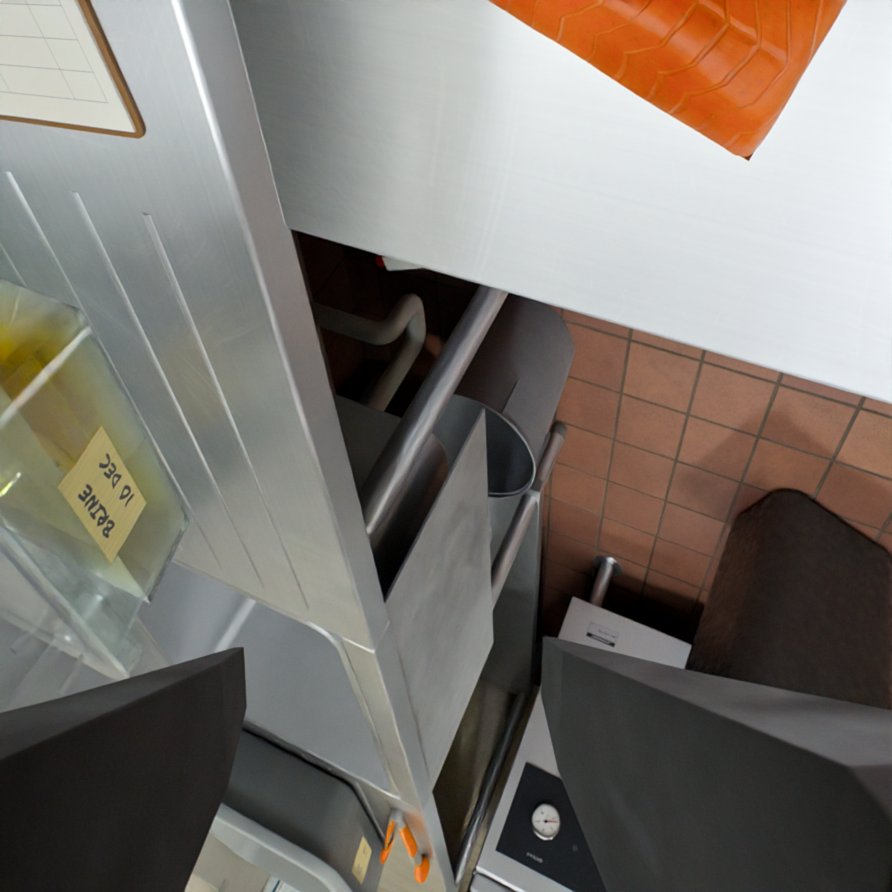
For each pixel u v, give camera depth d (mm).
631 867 91
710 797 73
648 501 1941
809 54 235
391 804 1380
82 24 373
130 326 574
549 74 292
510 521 1867
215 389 581
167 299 524
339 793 1391
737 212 298
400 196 368
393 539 966
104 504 645
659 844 84
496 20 287
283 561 773
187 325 537
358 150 359
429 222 371
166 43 365
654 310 348
